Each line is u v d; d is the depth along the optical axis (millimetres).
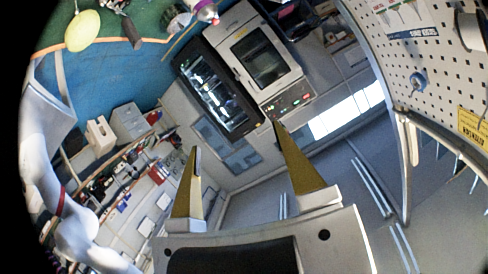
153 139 2640
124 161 1626
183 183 119
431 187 1052
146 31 327
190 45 1711
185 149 3355
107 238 956
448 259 356
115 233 1073
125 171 1792
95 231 201
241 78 1892
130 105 1728
